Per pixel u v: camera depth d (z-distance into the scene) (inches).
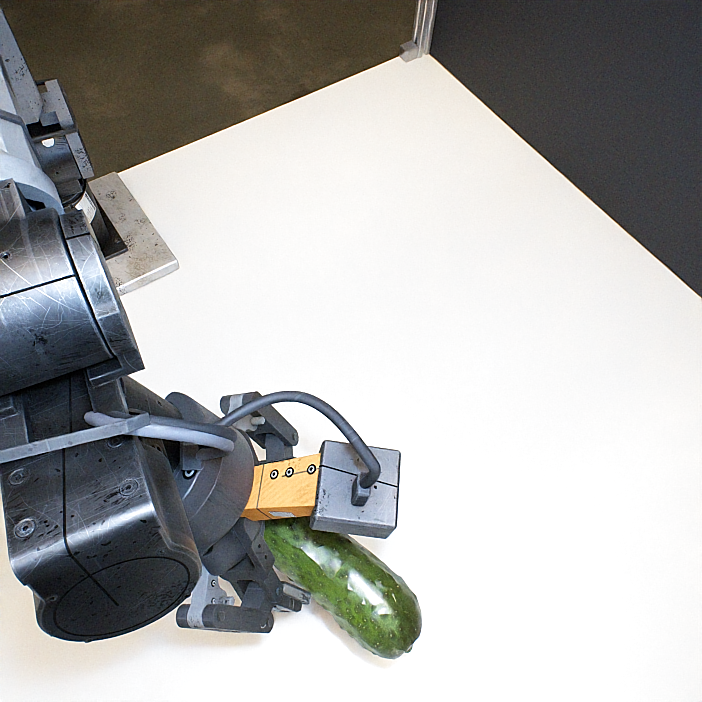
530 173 32.97
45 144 23.86
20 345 9.09
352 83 35.79
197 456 12.51
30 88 21.48
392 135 33.95
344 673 21.56
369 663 21.73
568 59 29.50
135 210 30.05
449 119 34.68
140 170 32.09
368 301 28.81
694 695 21.68
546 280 29.73
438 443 25.63
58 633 10.05
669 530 24.30
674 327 28.72
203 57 85.10
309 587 17.76
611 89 28.38
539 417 26.35
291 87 82.98
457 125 34.48
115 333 9.61
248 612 15.14
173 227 30.44
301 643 21.95
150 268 28.49
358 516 13.37
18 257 8.99
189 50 85.65
